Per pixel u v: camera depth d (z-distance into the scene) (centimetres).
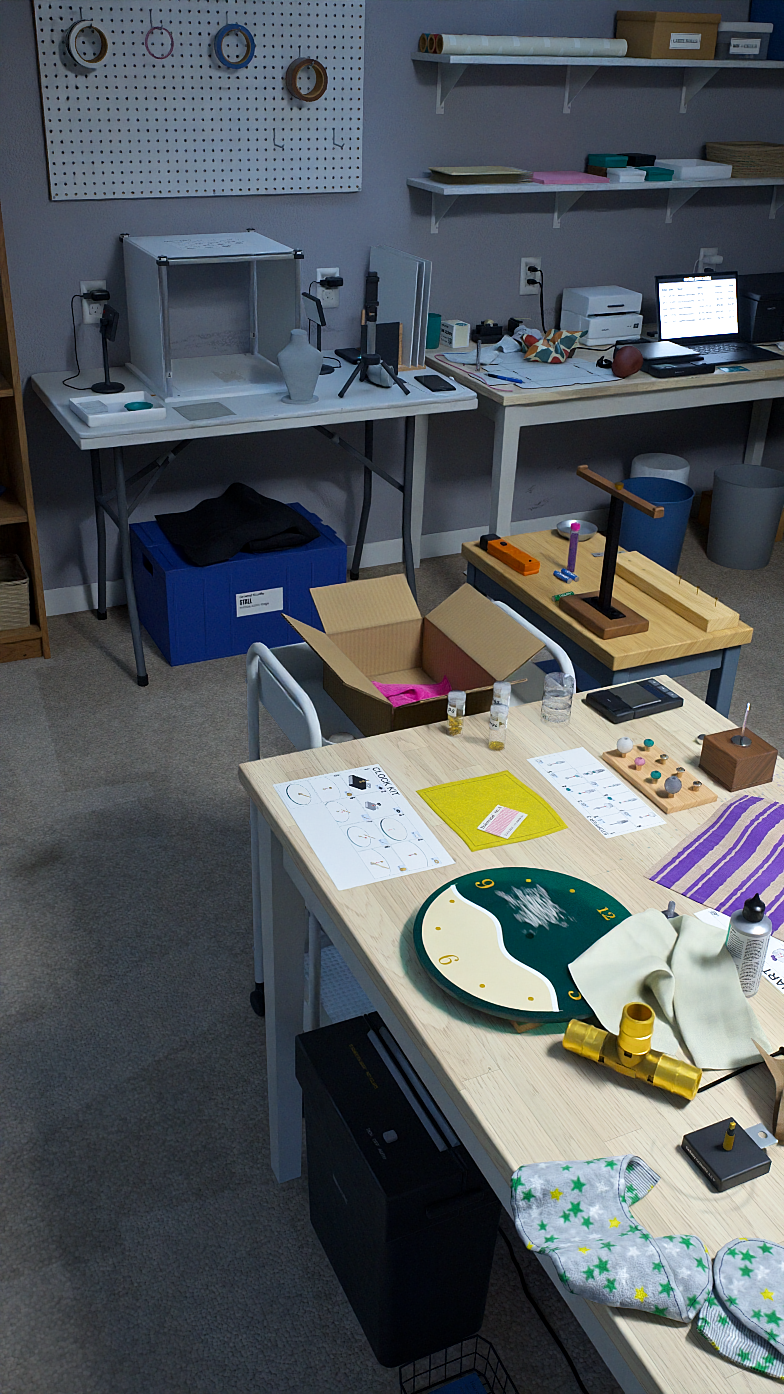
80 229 337.8
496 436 353.0
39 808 292.2
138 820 289.0
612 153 394.3
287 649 207.0
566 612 213.8
